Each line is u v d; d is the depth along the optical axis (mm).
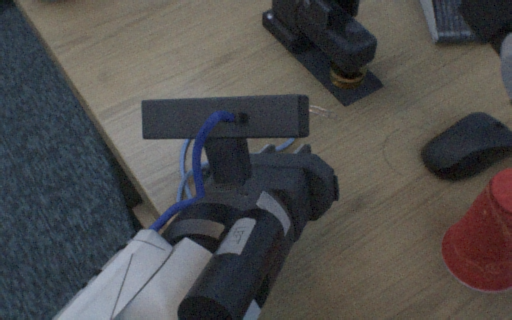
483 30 224
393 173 639
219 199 427
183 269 362
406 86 715
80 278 1564
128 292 338
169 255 370
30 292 1544
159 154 662
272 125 412
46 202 1709
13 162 1798
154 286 345
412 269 572
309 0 669
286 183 477
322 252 585
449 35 747
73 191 1730
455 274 563
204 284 324
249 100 417
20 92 1971
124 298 337
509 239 500
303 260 580
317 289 562
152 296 344
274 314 548
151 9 811
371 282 565
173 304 347
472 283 555
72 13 810
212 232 399
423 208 612
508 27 212
